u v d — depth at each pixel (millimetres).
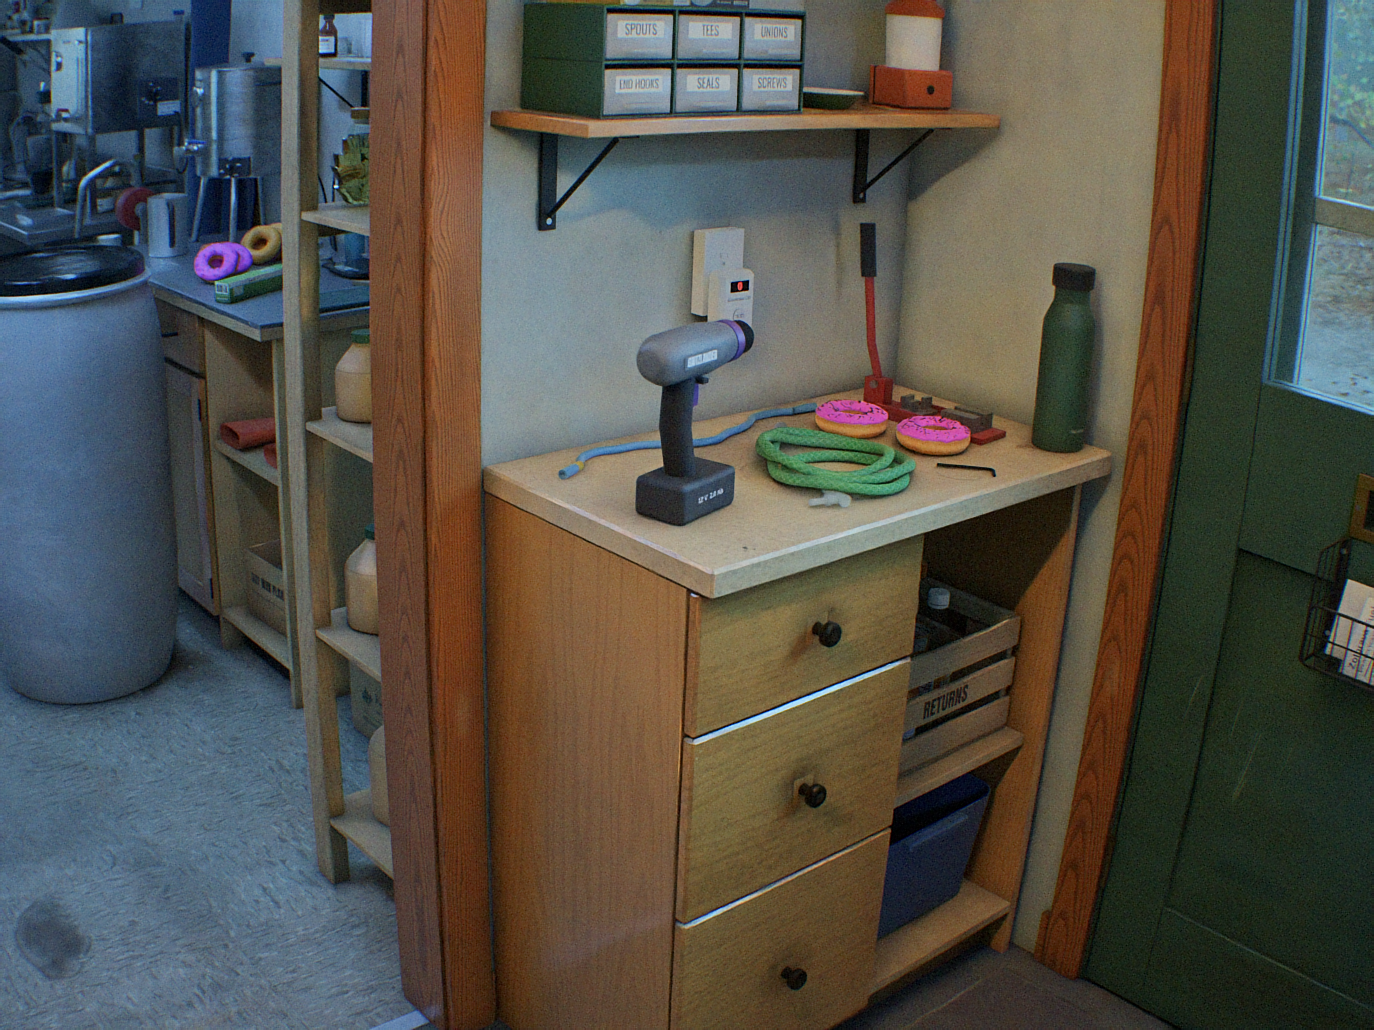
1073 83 2051
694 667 1704
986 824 2428
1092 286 2034
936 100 2106
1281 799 2025
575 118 1697
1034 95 2110
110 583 3074
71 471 2949
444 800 2054
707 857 1815
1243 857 2094
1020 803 2362
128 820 2735
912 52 2076
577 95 1709
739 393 2225
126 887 2522
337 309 3006
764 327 2219
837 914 2041
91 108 4112
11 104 5913
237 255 3289
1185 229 1948
